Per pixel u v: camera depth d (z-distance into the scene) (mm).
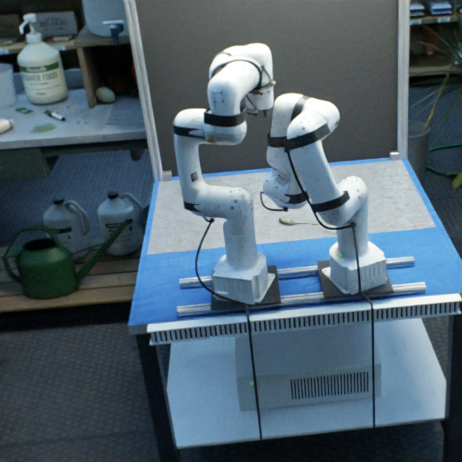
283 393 2282
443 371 2764
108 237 3306
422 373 2406
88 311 3231
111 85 2999
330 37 2483
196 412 2310
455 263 2071
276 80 2536
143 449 2505
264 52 1883
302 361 2288
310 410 2289
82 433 2595
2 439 2595
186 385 2421
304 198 1923
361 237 1906
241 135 1752
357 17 2460
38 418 2674
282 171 1912
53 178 4452
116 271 3234
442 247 2149
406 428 2518
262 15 2429
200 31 2436
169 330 1894
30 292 3069
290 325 1921
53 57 2925
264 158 2668
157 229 2337
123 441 2543
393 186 2504
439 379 2377
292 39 2475
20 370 2912
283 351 2335
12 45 5197
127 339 3042
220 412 2304
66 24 5347
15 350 3024
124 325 3127
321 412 2278
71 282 3088
